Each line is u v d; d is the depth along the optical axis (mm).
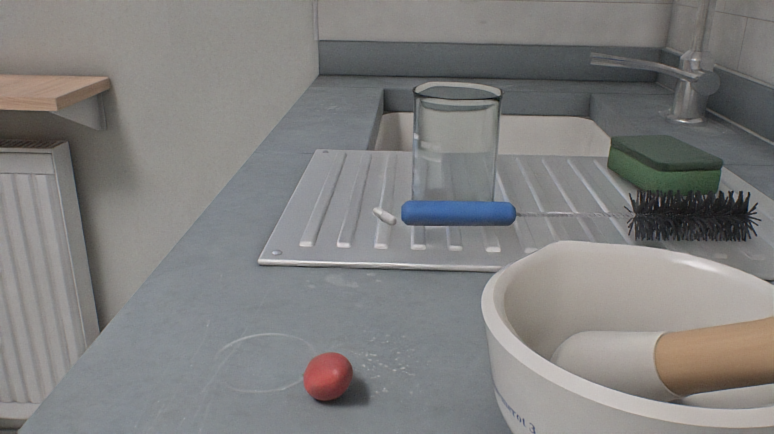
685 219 487
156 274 447
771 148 782
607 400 206
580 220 534
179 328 383
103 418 308
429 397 327
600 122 1031
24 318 1326
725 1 955
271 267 460
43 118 1269
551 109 1103
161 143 1280
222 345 367
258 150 734
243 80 1231
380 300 419
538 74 1191
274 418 310
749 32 884
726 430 197
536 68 1188
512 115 1111
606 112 1000
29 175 1216
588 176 640
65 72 1236
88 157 1295
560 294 312
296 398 325
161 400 321
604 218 546
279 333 380
